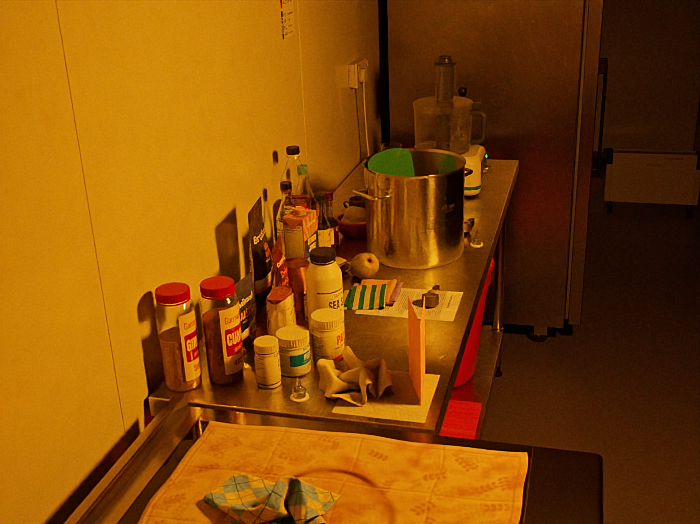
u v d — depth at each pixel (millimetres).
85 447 1561
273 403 1719
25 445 1386
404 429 1629
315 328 1813
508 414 3294
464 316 2049
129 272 1674
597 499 1408
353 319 2056
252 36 2203
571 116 3341
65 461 1501
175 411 1672
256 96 2257
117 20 1571
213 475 1504
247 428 1636
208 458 1551
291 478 1394
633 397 3373
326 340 1808
